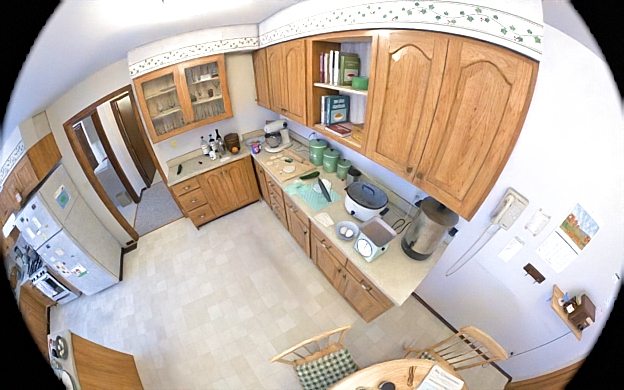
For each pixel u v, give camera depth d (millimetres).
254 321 1450
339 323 1461
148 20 483
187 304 1477
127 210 2507
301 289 1746
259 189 2727
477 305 957
